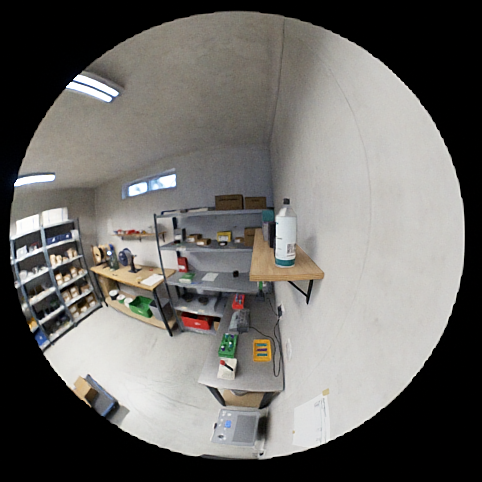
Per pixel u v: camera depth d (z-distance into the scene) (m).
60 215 0.996
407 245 0.076
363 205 0.165
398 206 0.089
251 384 0.432
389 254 0.108
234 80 0.470
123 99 0.366
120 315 1.740
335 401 0.074
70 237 1.283
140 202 1.847
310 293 0.404
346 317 0.186
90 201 1.923
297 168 0.527
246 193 1.616
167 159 1.648
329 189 0.283
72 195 1.386
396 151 0.066
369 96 0.056
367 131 0.105
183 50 0.166
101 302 1.901
